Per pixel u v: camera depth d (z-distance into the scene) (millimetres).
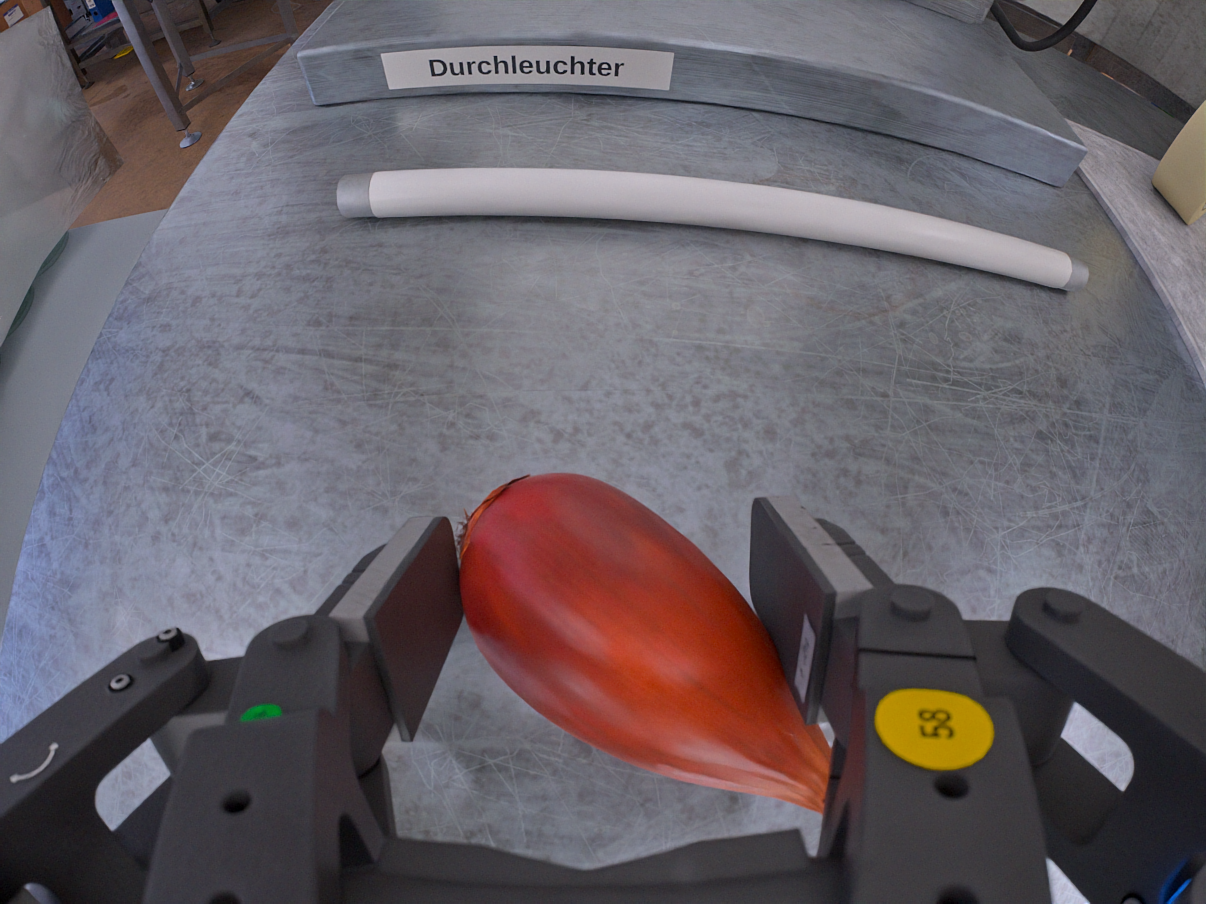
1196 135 159
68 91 2081
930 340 157
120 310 155
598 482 102
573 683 79
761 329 155
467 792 103
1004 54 221
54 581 114
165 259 165
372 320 153
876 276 167
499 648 87
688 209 161
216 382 143
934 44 207
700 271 164
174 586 118
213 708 51
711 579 86
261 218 173
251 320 153
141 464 131
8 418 376
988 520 132
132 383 143
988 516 132
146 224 483
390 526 127
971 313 163
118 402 140
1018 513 133
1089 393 152
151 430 136
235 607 117
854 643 56
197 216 175
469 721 110
